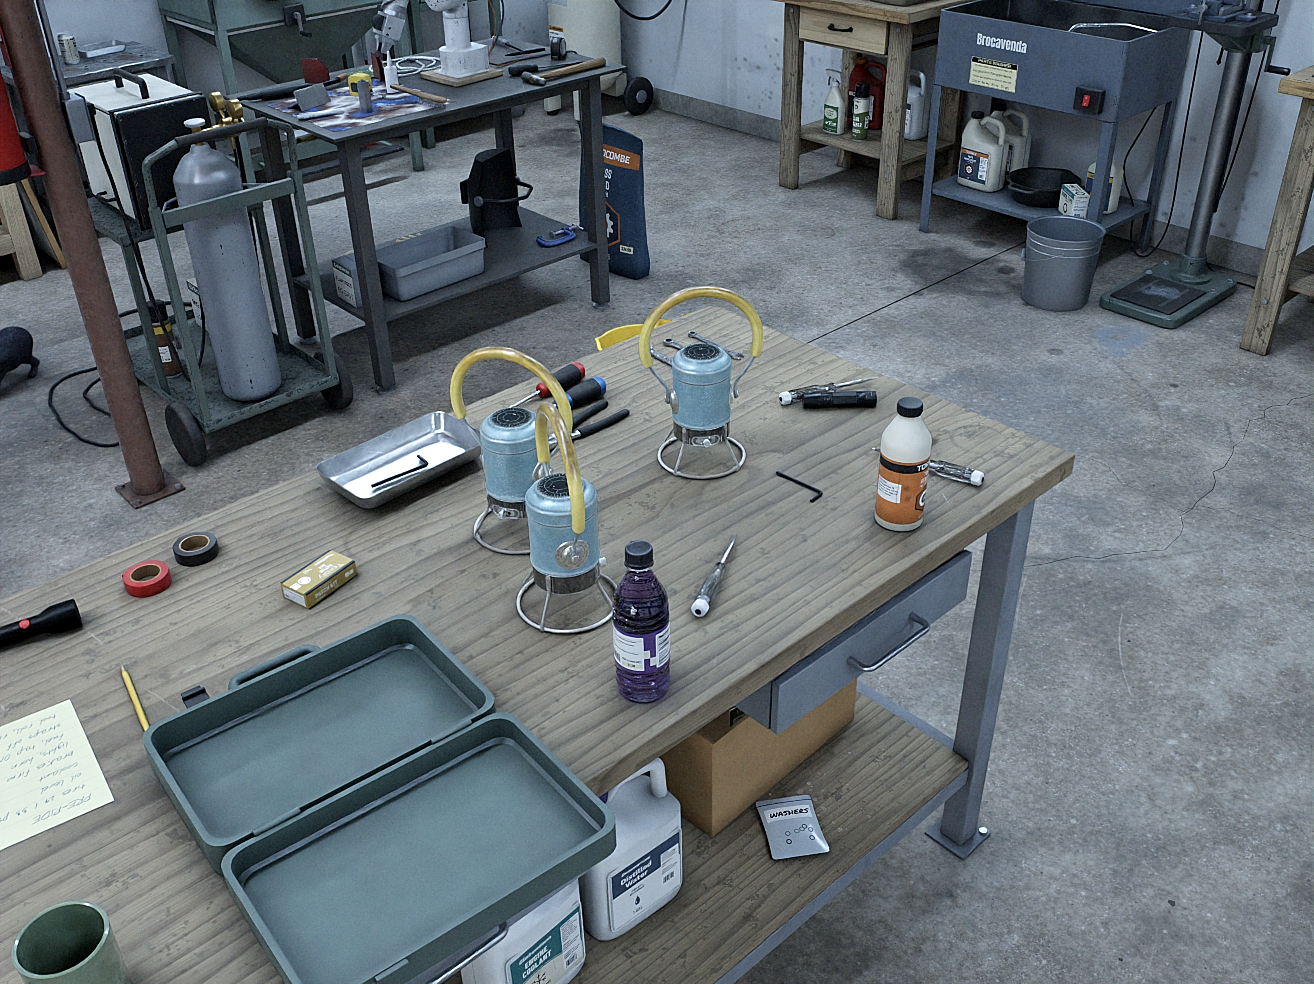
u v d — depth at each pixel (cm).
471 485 184.0
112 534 328.9
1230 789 241.6
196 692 140.6
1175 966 207.9
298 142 568.6
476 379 400.1
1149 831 233.2
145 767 135.7
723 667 147.7
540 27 674.5
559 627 154.9
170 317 410.2
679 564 165.7
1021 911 218.6
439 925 115.1
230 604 160.6
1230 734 254.5
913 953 211.9
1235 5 378.7
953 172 530.6
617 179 451.4
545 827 125.0
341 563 163.6
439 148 616.4
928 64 528.4
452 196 553.7
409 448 191.0
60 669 150.3
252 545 172.1
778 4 577.4
